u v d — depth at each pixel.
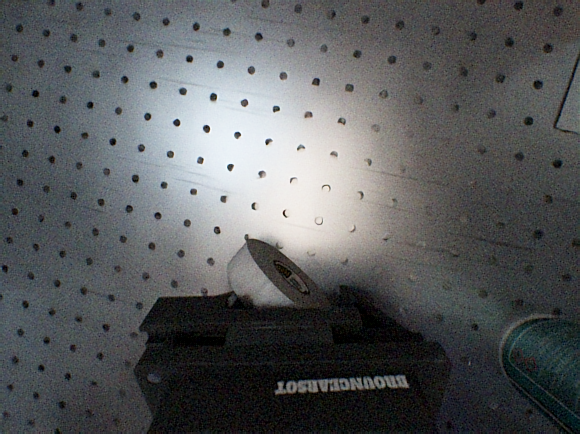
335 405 0.078
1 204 0.228
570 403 0.137
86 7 0.216
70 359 0.226
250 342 0.098
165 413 0.078
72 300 0.224
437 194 0.193
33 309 0.228
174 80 0.210
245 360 0.088
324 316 0.104
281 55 0.202
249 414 0.077
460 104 0.190
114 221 0.218
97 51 0.216
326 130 0.200
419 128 0.193
